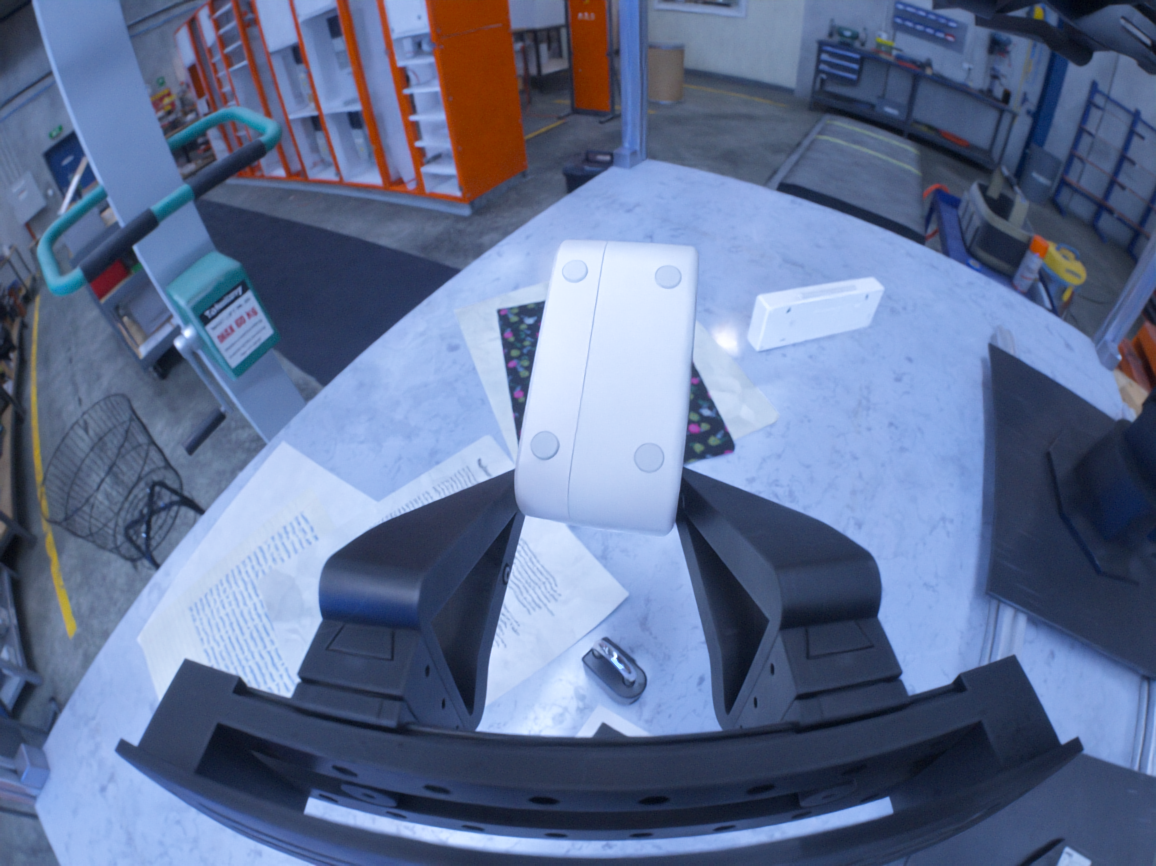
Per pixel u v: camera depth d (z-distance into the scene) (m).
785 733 0.056
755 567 0.078
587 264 0.126
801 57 4.347
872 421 0.459
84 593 1.219
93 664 0.303
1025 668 0.273
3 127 2.791
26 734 0.752
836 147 1.400
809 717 0.055
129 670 0.308
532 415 0.118
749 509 0.098
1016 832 0.164
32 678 0.876
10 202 3.676
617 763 0.053
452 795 0.054
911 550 0.366
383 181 2.852
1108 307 2.107
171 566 0.387
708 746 0.054
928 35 3.161
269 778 0.059
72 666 1.012
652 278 0.122
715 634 0.101
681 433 0.112
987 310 0.581
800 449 0.444
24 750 0.185
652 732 0.301
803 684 0.059
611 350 0.119
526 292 0.616
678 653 0.337
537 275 0.642
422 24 1.770
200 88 3.321
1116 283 2.367
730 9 4.321
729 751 0.053
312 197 3.265
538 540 0.402
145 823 0.210
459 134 2.289
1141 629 0.223
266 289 2.386
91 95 0.298
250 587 0.375
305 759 0.053
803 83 4.604
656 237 0.693
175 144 0.469
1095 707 0.222
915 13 3.053
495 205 2.727
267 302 2.296
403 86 2.152
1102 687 0.231
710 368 0.514
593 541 0.400
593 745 0.058
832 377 0.500
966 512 0.381
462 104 2.188
